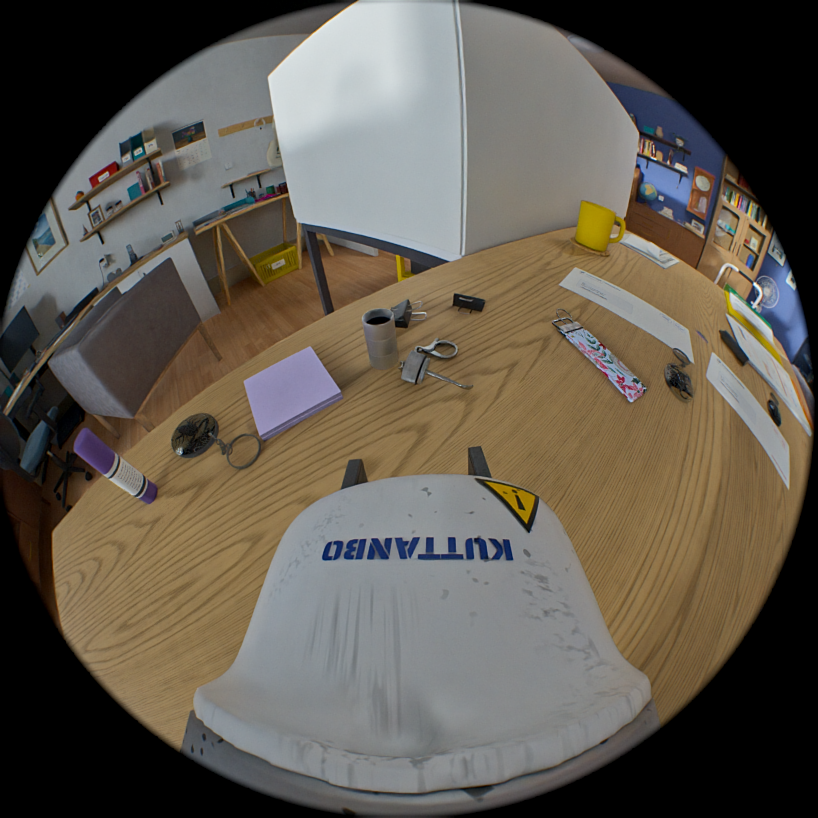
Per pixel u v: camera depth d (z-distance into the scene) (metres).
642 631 0.085
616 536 0.129
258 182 1.728
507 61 0.167
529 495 0.055
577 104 0.291
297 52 0.232
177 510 0.156
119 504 0.154
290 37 0.656
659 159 1.316
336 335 0.265
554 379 0.213
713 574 0.086
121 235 1.129
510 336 0.250
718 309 0.330
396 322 0.269
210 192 1.500
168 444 0.195
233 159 1.420
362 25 0.137
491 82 0.197
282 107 0.423
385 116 0.304
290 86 0.342
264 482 0.172
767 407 0.159
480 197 0.357
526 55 0.159
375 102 0.288
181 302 1.060
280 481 0.172
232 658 0.096
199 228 1.427
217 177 1.446
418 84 0.220
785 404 0.151
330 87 0.300
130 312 0.748
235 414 0.211
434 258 0.492
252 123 1.252
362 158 0.414
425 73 0.197
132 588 0.110
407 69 0.202
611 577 0.114
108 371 0.672
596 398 0.198
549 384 0.210
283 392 0.211
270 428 0.190
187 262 1.423
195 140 1.054
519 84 0.212
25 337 0.620
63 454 1.066
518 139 0.306
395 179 0.403
